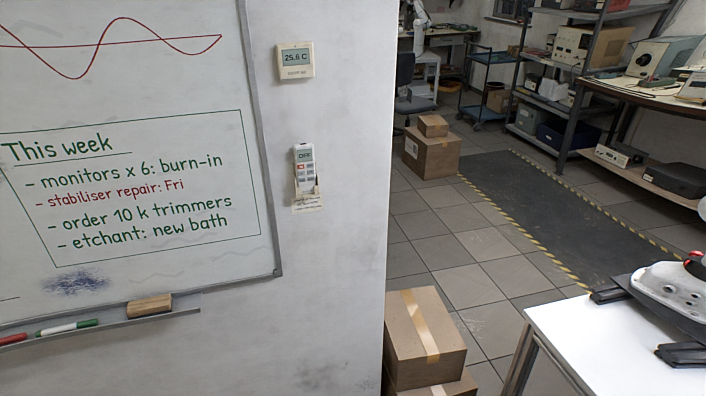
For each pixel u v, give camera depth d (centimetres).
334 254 116.9
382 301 132.3
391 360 154.2
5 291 96.8
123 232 96.1
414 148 360.4
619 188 333.0
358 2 83.2
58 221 90.8
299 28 83.0
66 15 71.7
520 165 374.6
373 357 146.5
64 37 73.2
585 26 339.1
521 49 394.8
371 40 87.8
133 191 91.5
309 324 129.5
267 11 80.0
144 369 122.4
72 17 72.0
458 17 596.5
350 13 83.9
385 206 112.3
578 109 324.9
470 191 336.7
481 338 206.5
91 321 99.9
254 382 137.7
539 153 396.7
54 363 112.8
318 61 87.3
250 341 127.0
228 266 108.7
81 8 71.6
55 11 71.1
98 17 72.9
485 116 454.2
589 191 330.4
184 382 129.5
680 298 116.1
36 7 70.5
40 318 102.3
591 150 349.2
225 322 120.3
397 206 319.7
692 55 305.3
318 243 113.4
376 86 93.4
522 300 228.3
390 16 86.1
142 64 78.6
